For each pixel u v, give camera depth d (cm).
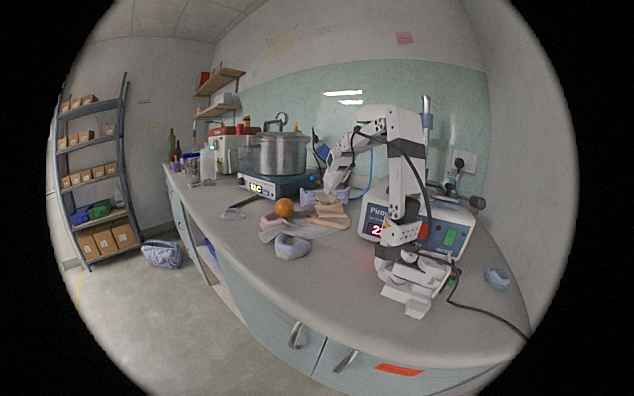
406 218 17.8
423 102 38.5
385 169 64.6
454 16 23.1
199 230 75.3
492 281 12.1
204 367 30.4
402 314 14.6
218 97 109.0
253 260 25.4
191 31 91.7
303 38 72.4
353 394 21.5
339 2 52.7
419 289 15.5
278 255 27.2
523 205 13.5
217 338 54.3
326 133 77.6
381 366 12.6
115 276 47.1
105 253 49.8
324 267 25.4
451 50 33.5
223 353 45.4
